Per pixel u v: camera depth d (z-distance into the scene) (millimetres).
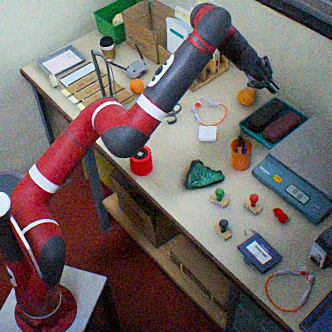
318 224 1576
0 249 1367
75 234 2662
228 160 1855
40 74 2417
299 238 1552
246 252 1536
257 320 1556
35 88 2382
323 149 1725
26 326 1610
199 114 2060
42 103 2621
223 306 1945
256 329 1594
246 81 2163
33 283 1450
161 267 2214
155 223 2354
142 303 2297
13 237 1332
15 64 2501
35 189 1572
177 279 2114
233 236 1607
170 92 1386
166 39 2294
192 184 1773
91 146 1603
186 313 2219
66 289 1702
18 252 1371
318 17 1760
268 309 1389
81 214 2758
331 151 1711
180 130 2011
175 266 2165
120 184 2385
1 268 2558
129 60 2395
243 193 1731
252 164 1821
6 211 1275
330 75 1788
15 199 1574
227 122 2001
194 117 2043
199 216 1692
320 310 1334
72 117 2163
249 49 1520
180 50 1396
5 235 1313
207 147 1921
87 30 2655
